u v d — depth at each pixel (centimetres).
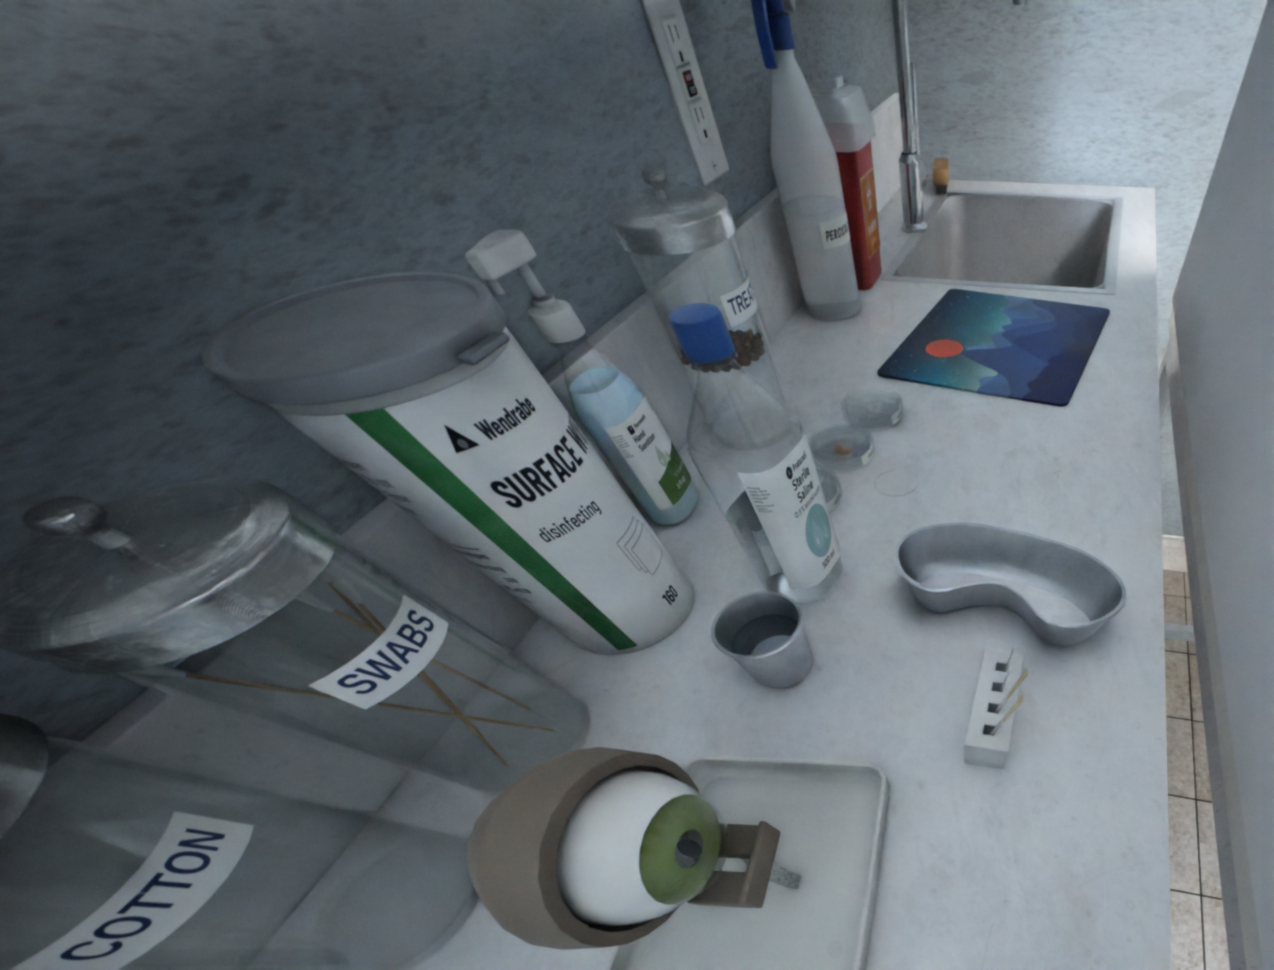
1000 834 27.9
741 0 47.4
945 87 83.7
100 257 18.7
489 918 25.9
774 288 58.1
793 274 61.5
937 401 51.8
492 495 23.3
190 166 20.2
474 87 28.7
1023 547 35.8
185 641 15.9
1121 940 25.0
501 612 34.0
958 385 53.0
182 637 15.8
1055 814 28.5
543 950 25.1
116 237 18.9
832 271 57.3
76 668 15.5
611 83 36.5
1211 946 108.4
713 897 20.0
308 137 23.1
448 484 22.2
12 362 17.4
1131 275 68.3
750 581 38.5
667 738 31.3
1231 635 35.1
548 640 35.6
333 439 20.0
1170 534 156.2
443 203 28.3
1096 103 82.2
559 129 33.6
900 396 52.5
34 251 17.5
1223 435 42.0
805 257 56.1
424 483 21.9
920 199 74.9
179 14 19.4
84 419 18.9
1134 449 47.0
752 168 52.9
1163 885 26.4
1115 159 87.3
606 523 28.2
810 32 58.7
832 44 63.6
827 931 25.0
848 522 42.0
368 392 18.5
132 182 19.0
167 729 21.2
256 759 23.9
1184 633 126.3
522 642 35.6
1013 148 88.5
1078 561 34.5
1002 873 26.8
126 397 19.7
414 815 28.9
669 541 41.0
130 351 19.6
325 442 20.3
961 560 37.9
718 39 45.5
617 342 39.1
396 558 27.8
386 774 29.1
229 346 19.3
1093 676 33.4
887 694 32.9
